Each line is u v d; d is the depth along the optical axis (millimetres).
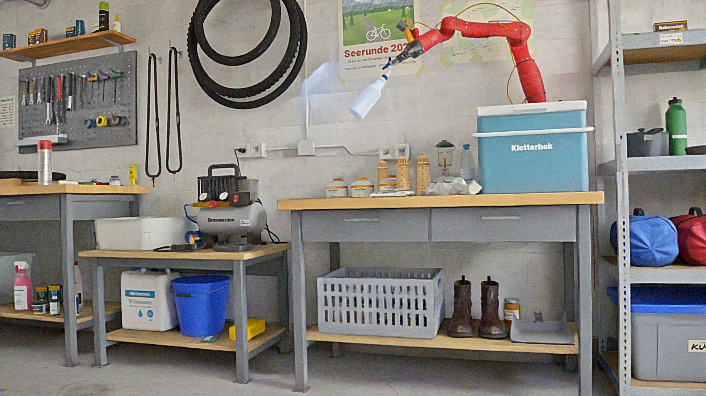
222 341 2292
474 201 1797
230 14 2766
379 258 2517
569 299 2163
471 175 2194
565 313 2010
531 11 2303
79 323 2433
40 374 2250
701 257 1744
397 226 1919
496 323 1971
